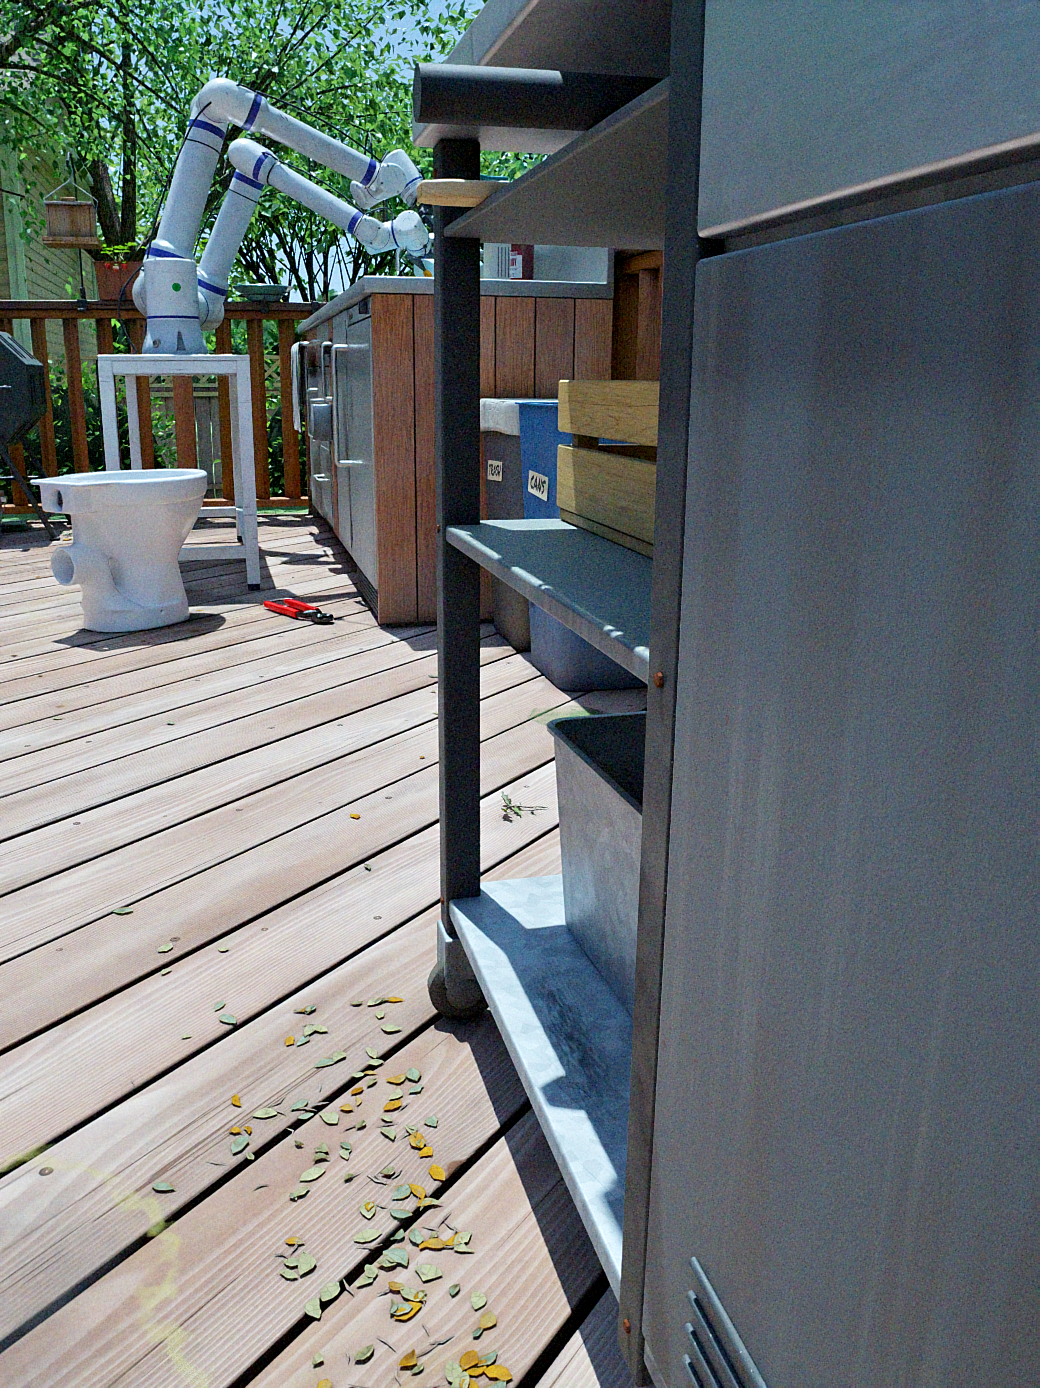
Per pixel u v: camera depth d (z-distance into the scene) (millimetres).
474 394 986
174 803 1735
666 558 495
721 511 434
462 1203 890
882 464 324
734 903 444
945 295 289
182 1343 748
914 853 320
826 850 370
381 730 2108
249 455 3384
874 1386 354
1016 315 263
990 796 285
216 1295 791
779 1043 411
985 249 272
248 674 2502
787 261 370
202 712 2213
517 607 2702
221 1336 755
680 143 450
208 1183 908
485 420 2722
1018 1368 282
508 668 2572
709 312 432
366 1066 1073
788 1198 410
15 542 4538
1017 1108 280
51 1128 969
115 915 1367
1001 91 261
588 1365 737
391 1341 754
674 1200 528
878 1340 351
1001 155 268
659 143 565
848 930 359
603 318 2897
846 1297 370
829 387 350
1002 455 272
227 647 2757
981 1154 295
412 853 1561
